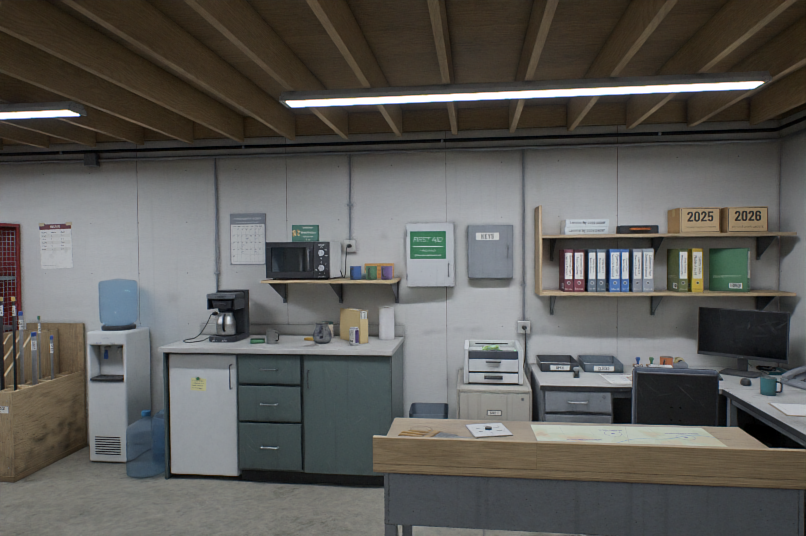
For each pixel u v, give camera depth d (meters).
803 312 3.628
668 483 1.494
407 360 4.250
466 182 4.160
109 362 4.294
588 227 3.812
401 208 4.225
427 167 4.193
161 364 4.490
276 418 3.759
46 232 4.579
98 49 2.646
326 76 3.345
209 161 4.397
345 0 2.333
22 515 3.368
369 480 3.765
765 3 2.073
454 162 4.167
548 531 1.543
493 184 4.137
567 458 1.523
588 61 3.116
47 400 4.153
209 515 3.349
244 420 3.807
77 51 2.506
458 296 4.189
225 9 2.137
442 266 4.054
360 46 2.639
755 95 3.791
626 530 1.517
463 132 4.153
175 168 4.432
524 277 4.105
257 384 3.790
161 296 4.475
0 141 4.540
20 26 2.191
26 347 4.231
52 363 4.281
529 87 2.807
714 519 1.489
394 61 3.092
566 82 2.792
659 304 4.018
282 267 4.246
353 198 4.267
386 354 3.637
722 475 1.476
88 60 2.577
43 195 4.575
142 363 4.357
